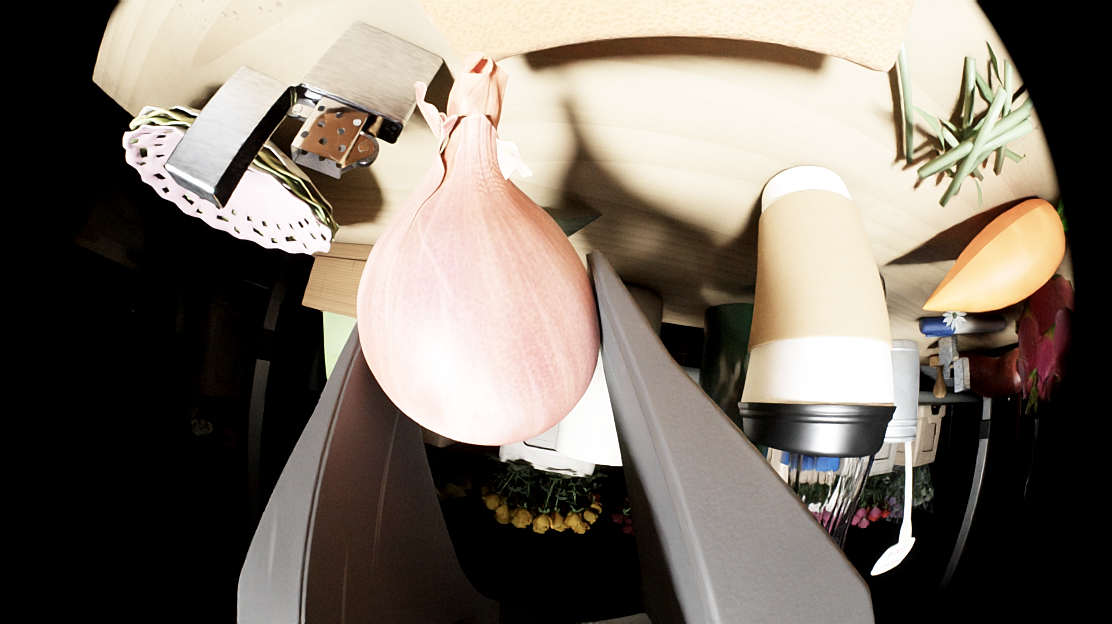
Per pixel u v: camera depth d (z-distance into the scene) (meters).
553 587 1.741
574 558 2.266
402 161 0.150
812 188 0.087
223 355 0.765
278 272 0.549
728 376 0.251
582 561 2.222
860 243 0.073
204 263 0.909
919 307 0.151
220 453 1.757
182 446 1.382
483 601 0.078
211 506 1.050
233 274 0.857
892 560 0.137
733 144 0.099
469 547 2.157
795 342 0.080
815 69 0.053
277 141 0.126
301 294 0.810
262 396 0.516
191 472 1.190
